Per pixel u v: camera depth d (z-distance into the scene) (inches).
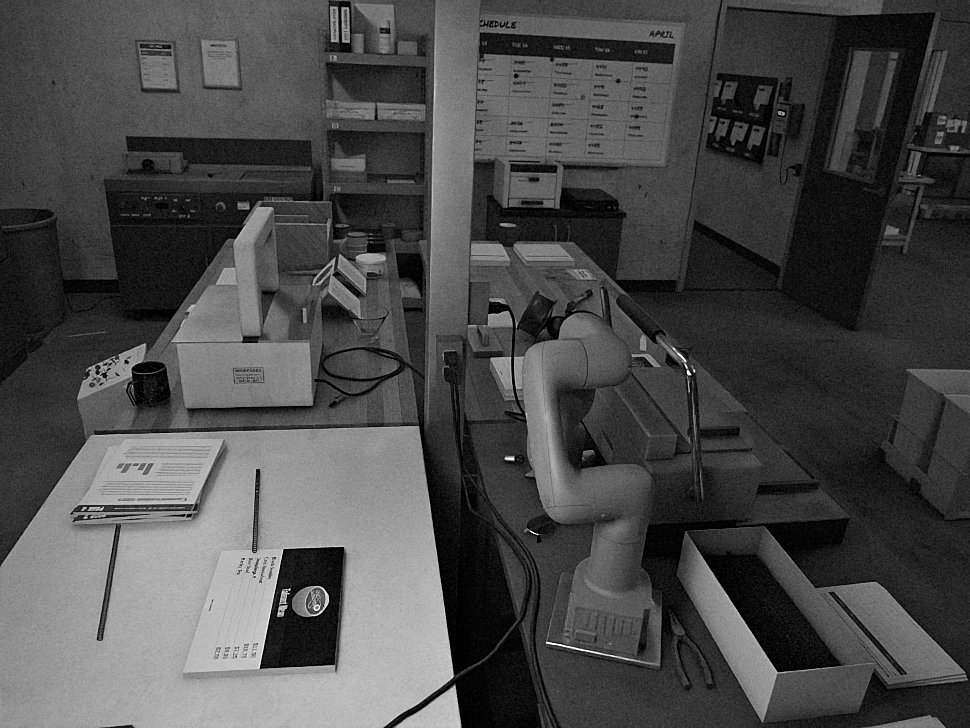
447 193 60.18
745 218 278.65
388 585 49.15
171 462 60.15
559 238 198.94
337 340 89.00
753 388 168.00
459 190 60.23
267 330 70.70
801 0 203.79
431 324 64.64
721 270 261.61
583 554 53.21
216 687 40.64
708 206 309.07
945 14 403.82
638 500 41.68
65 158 192.09
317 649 42.90
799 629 44.66
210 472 60.23
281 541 52.89
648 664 43.30
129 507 54.14
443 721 39.36
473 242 137.03
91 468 60.40
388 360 84.12
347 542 53.18
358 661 42.93
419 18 191.39
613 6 197.25
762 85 263.71
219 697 40.02
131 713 38.73
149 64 185.69
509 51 197.49
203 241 181.44
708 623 46.62
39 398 146.58
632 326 98.65
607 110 207.77
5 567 48.71
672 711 40.64
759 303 227.83
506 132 206.09
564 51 199.58
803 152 240.15
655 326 51.07
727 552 51.36
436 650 44.03
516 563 51.92
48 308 178.71
